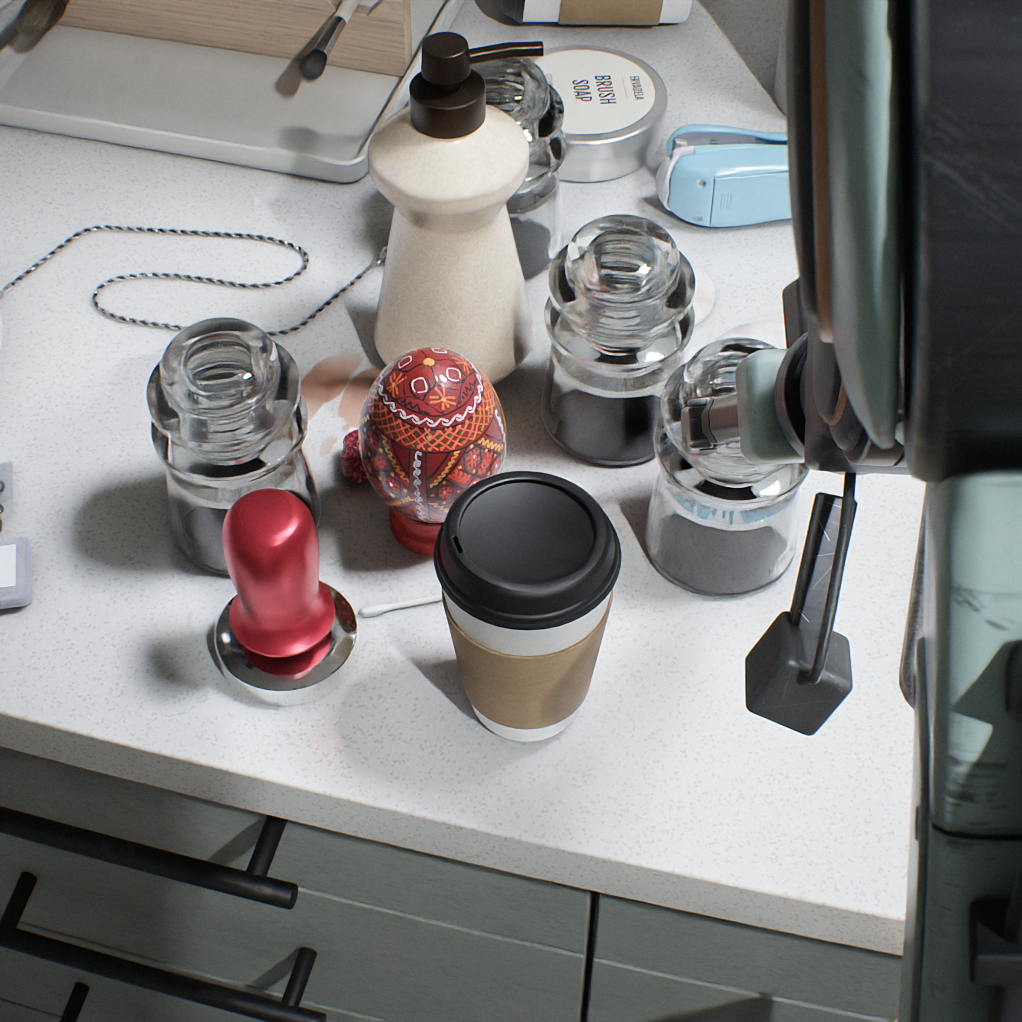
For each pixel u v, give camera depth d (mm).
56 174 915
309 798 683
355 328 838
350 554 751
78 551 752
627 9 965
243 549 649
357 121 932
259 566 650
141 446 791
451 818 670
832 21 138
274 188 904
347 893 834
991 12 126
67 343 833
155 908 912
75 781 820
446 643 722
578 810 672
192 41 977
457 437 690
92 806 836
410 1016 933
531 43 699
